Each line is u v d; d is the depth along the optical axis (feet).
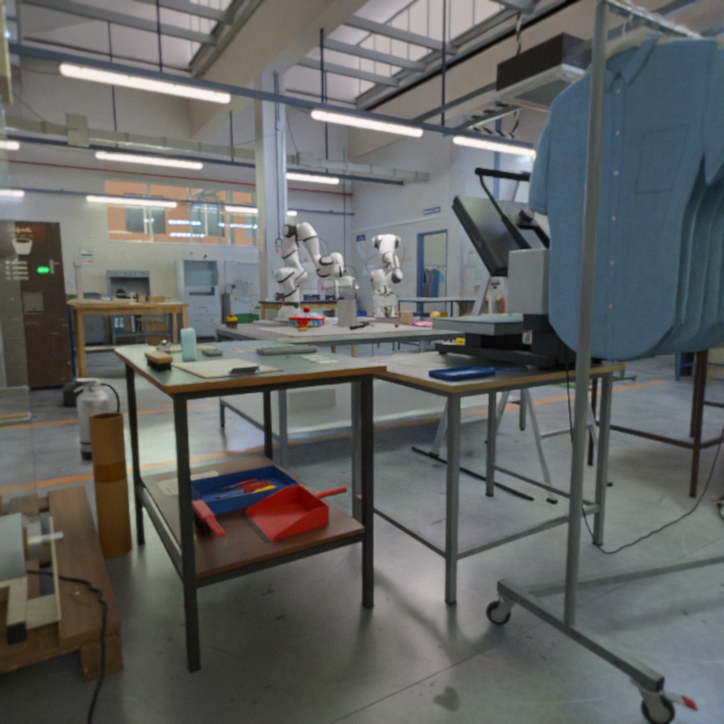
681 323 4.213
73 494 7.724
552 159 4.892
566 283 4.856
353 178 33.944
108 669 4.767
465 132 24.293
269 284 25.494
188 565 4.666
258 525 5.647
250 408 11.918
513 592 5.273
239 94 18.968
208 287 35.550
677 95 3.919
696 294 4.283
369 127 21.841
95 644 4.691
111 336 33.809
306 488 6.706
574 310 4.784
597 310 4.606
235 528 5.598
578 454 4.519
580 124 4.625
